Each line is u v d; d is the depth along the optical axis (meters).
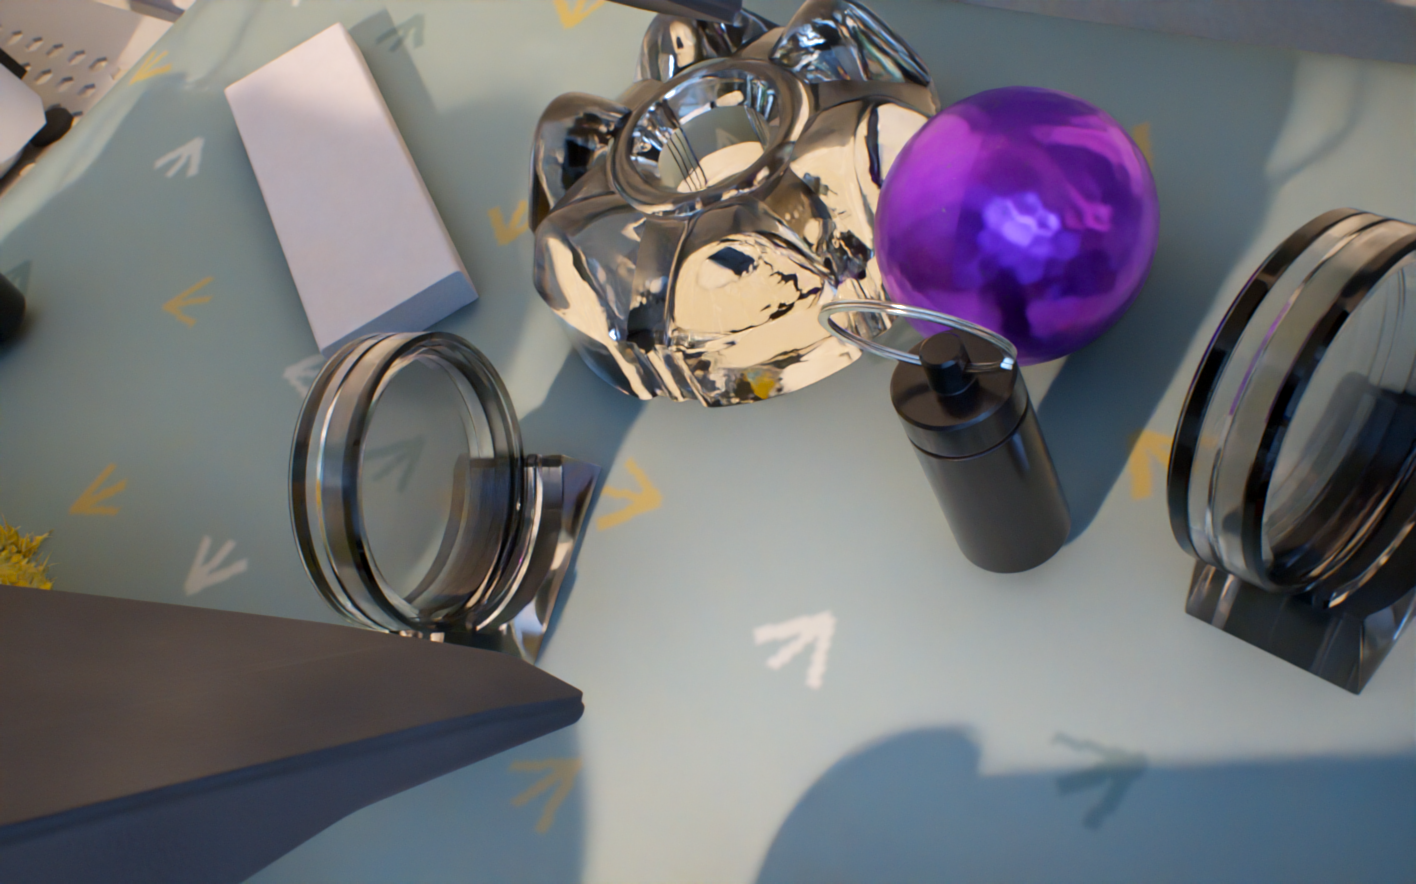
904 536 0.257
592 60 0.358
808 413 0.278
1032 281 0.237
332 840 0.264
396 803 0.263
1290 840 0.210
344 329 0.322
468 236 0.339
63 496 0.338
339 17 0.405
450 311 0.327
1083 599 0.239
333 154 0.358
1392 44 0.316
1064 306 0.240
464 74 0.373
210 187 0.383
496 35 0.377
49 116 0.466
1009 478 0.222
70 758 0.129
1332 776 0.213
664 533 0.275
